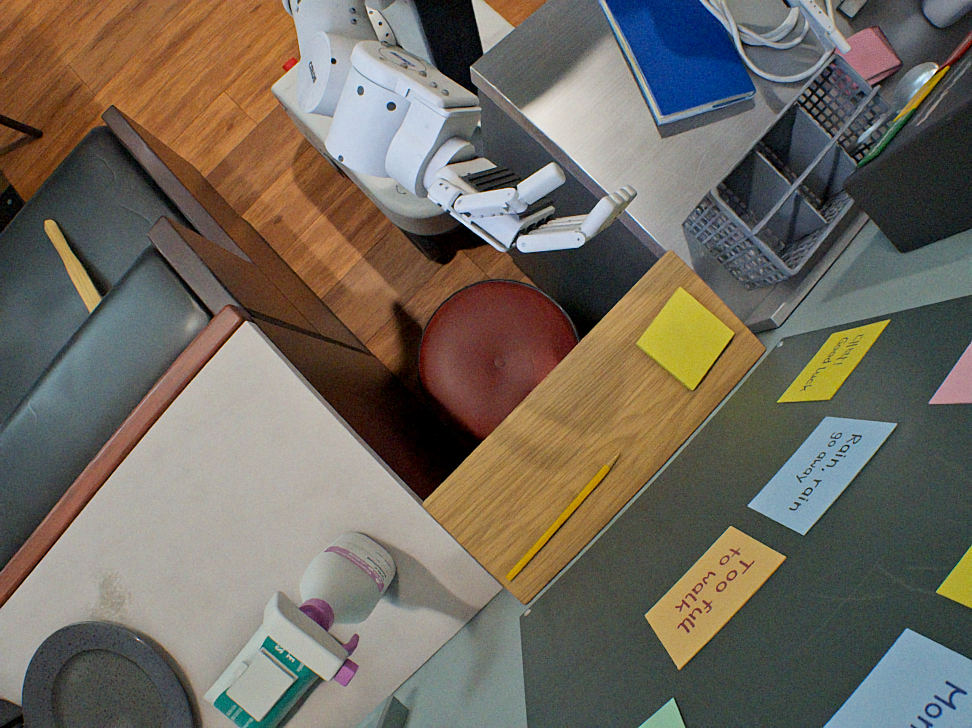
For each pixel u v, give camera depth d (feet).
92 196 3.778
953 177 1.162
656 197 2.352
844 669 0.593
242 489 2.360
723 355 1.963
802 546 0.863
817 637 0.674
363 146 1.555
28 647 2.316
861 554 0.726
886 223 1.469
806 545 0.856
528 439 1.946
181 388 2.375
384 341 5.277
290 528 2.354
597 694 1.007
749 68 2.383
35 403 2.531
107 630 2.257
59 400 2.530
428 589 2.348
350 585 1.867
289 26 5.412
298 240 5.313
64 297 3.730
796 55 2.389
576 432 1.948
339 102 1.551
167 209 3.804
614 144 2.361
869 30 2.313
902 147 1.229
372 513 2.360
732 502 1.204
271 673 2.146
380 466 2.369
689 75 2.287
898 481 0.773
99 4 5.421
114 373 2.534
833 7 2.404
